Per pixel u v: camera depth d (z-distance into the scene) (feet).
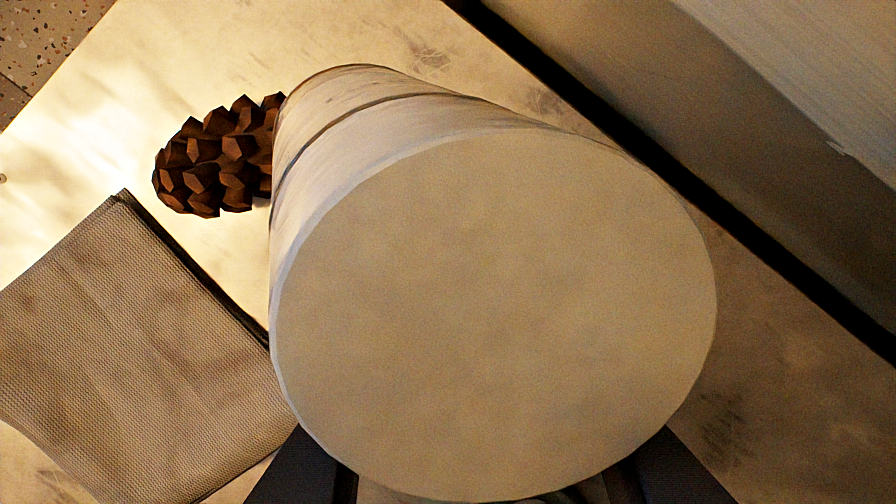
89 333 1.406
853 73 0.361
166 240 1.374
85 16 3.886
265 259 1.375
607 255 0.323
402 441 0.333
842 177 0.568
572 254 0.320
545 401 0.338
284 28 1.290
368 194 0.299
